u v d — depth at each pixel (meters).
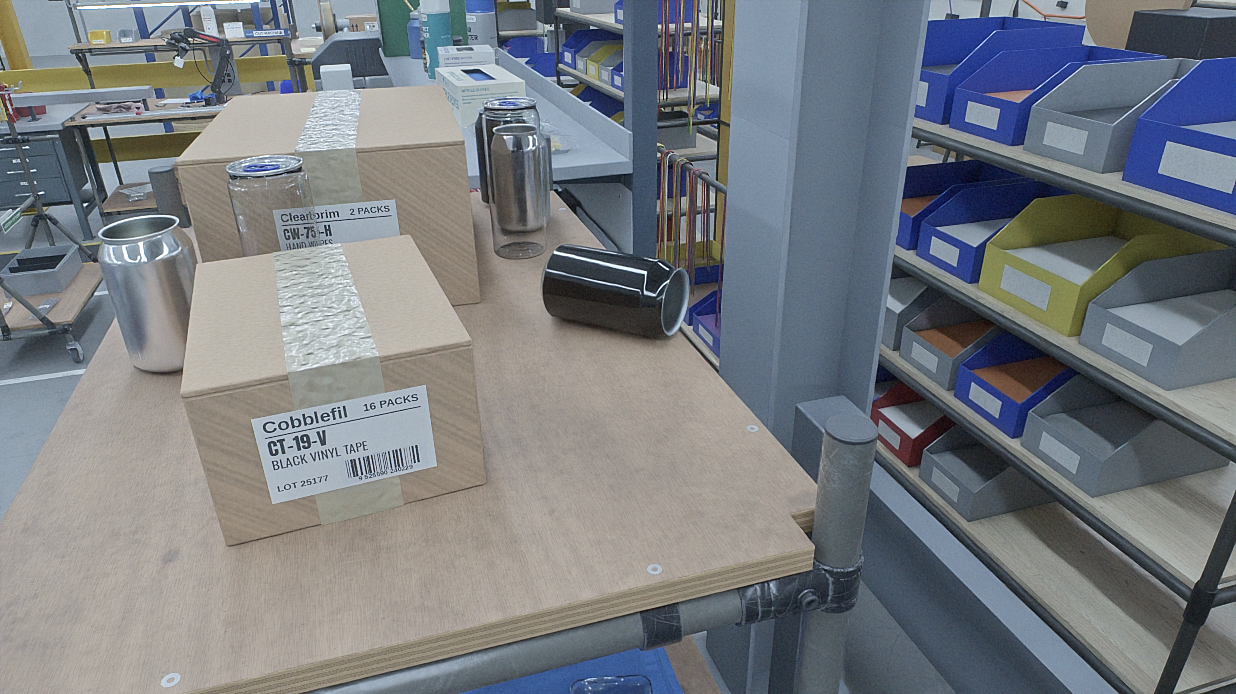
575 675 0.769
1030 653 1.021
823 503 0.458
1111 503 1.705
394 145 0.690
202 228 0.682
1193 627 1.503
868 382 1.757
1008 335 2.062
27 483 0.528
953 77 1.951
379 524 0.484
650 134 1.218
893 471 2.365
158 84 6.207
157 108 5.741
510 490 0.511
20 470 3.229
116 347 0.703
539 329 0.719
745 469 0.526
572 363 0.661
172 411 0.605
